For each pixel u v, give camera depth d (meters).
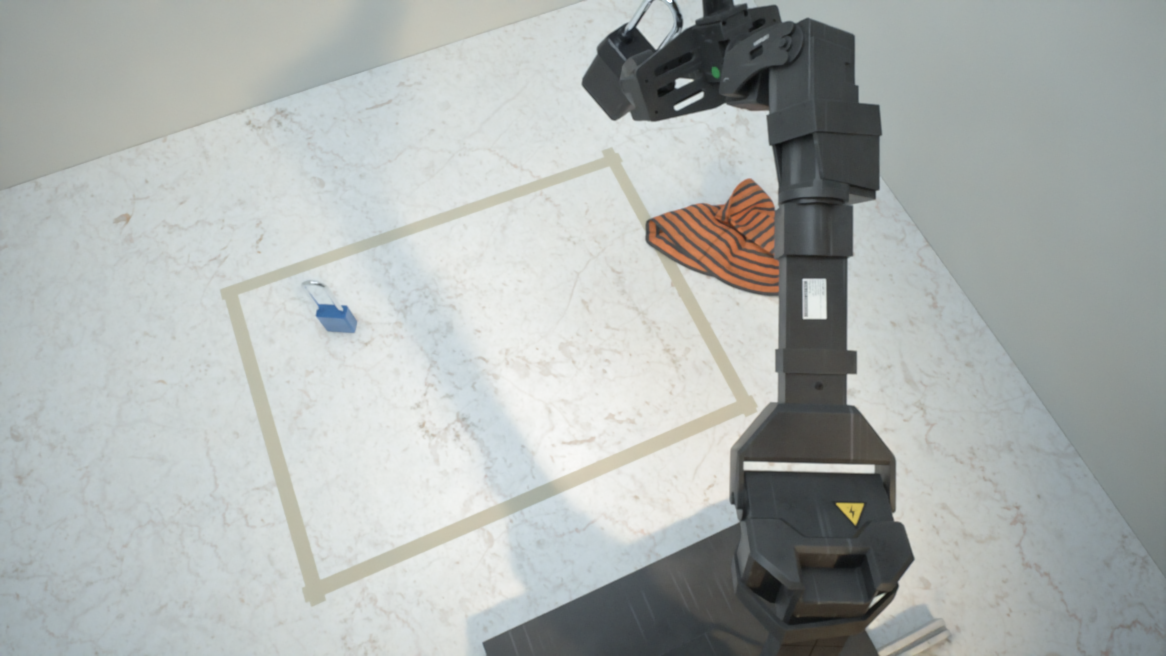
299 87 1.146
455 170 1.095
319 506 0.894
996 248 0.930
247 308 1.001
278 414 0.941
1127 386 0.819
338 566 0.866
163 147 1.109
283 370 0.965
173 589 0.854
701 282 1.022
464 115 1.137
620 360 0.975
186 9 0.963
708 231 1.034
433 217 1.061
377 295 1.010
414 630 0.839
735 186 1.087
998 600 0.856
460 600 0.852
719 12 0.568
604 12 1.226
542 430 0.935
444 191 1.080
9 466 0.910
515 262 1.033
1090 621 0.847
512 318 0.998
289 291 1.012
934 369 0.973
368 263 1.030
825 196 0.488
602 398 0.953
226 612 0.844
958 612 0.850
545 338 0.986
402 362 0.971
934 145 0.966
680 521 0.891
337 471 0.912
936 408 0.951
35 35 0.909
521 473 0.913
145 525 0.883
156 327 0.989
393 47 1.156
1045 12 0.743
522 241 1.047
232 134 1.119
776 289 1.010
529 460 0.919
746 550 0.461
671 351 0.980
